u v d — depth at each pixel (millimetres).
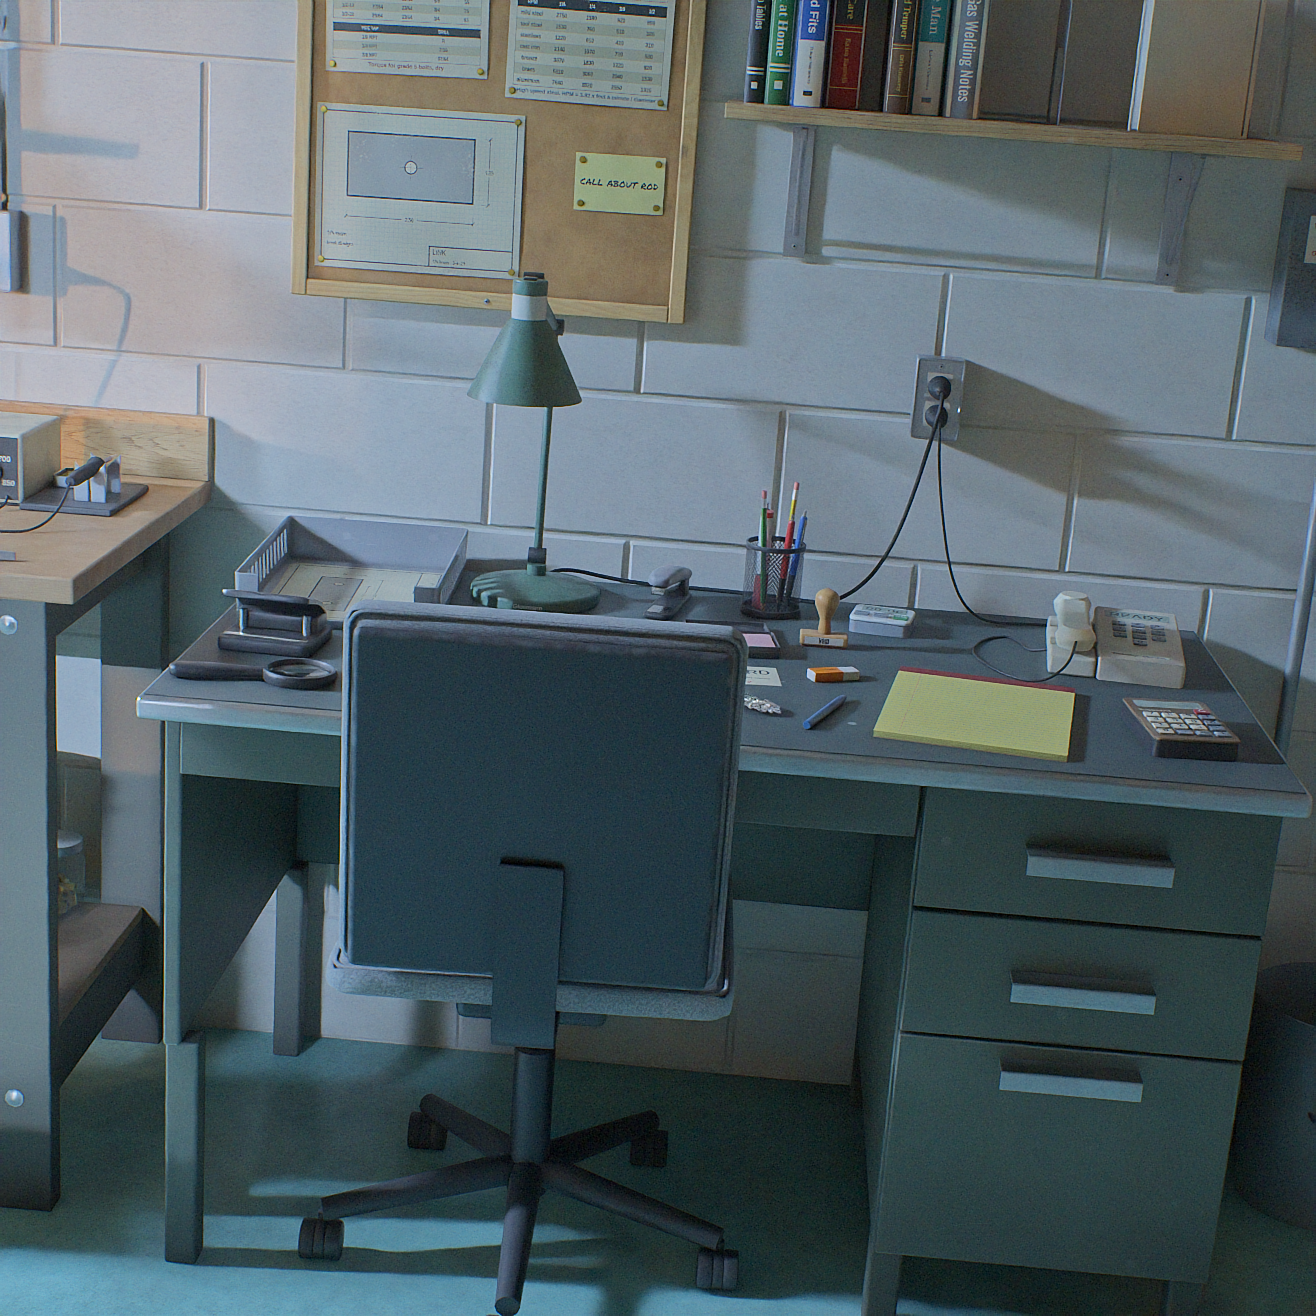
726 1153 2977
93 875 3178
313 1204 2772
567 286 2887
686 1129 3035
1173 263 2840
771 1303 2627
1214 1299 2706
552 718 2240
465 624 2236
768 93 2644
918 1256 2755
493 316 2918
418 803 2280
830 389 2918
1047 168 2822
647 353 2919
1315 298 2771
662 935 2328
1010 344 2887
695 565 2996
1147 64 2604
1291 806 2313
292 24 2829
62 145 2889
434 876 2311
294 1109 3010
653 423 2945
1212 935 2393
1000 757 2358
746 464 2953
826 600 2724
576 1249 2713
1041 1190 2488
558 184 2851
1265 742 2483
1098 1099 2452
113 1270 2595
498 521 2995
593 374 2932
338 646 2594
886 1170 2493
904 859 2536
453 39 2807
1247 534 2939
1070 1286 2712
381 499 2997
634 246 2867
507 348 2510
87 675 3093
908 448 2934
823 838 3050
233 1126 2952
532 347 2506
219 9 2829
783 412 2934
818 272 2876
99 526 2678
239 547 3028
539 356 2507
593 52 2801
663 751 2250
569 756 2255
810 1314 2610
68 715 3111
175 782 2435
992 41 2783
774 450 2945
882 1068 2601
